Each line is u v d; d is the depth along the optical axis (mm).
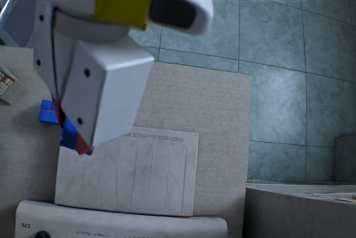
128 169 511
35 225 424
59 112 299
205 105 591
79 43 198
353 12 1669
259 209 544
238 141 590
